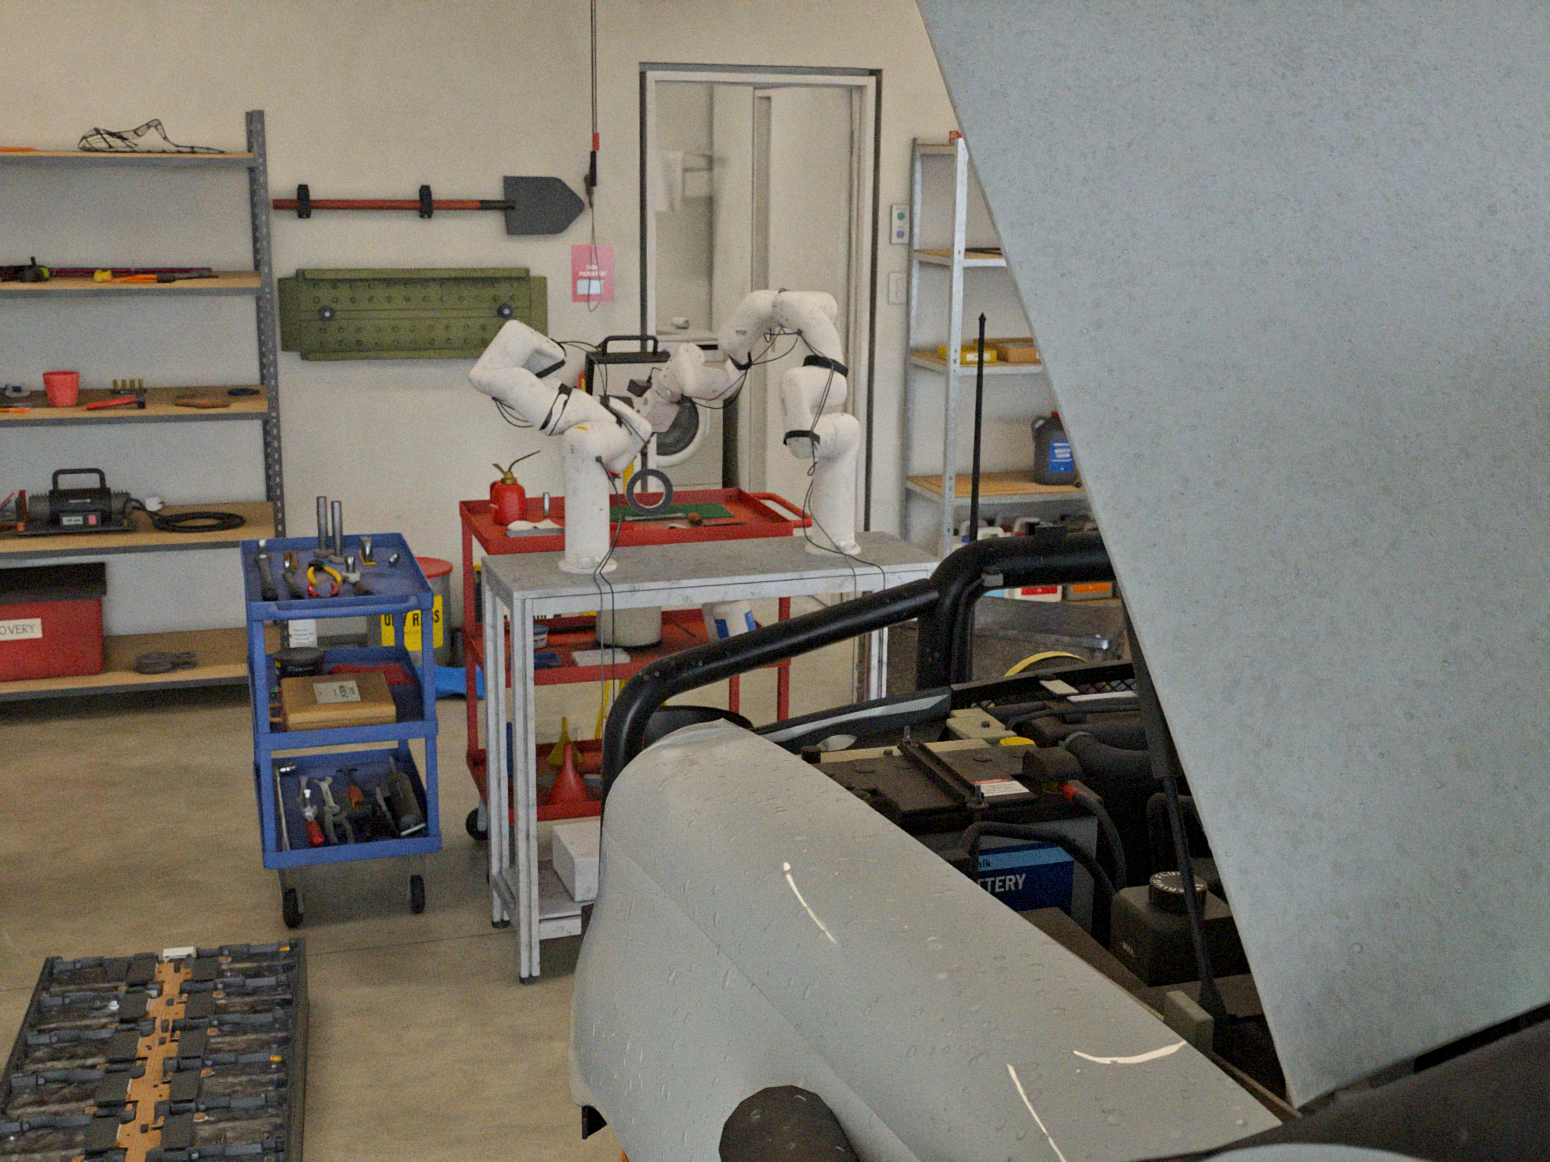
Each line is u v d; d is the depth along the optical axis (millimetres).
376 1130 3347
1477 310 1189
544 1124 3375
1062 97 1263
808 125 6980
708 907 1445
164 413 5494
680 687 2180
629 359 4876
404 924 4221
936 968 1152
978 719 2198
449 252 6206
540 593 3730
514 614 3721
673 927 1516
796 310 4014
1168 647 1035
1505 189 1256
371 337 6137
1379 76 1308
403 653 4702
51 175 5774
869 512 6925
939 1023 1094
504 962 4035
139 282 5457
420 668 5882
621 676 4308
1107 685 2626
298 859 4096
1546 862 971
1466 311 1187
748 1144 1111
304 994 3638
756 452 8874
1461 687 1024
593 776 4573
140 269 5761
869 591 4355
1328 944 944
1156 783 2070
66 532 5681
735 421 9118
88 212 5832
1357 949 943
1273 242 1198
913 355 6732
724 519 4546
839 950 1235
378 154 6060
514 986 3921
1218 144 1244
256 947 3749
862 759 1989
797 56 6412
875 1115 1114
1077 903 1926
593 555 3877
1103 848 2213
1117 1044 1014
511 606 3741
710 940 1434
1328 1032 923
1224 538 1070
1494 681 1028
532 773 3816
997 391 6951
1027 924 1200
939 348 6599
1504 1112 548
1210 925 1572
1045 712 2189
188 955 3717
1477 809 984
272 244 6025
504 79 6127
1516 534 1088
